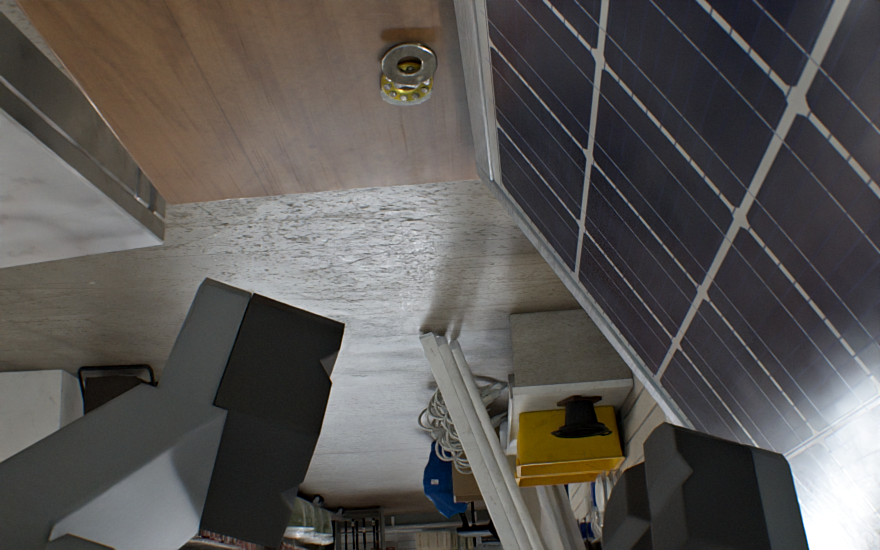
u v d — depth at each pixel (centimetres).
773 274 25.4
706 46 21.2
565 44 28.7
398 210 258.0
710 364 35.0
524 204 45.4
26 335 345.1
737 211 25.1
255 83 42.0
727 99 21.9
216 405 7.9
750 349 30.3
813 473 31.7
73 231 58.8
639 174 29.9
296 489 8.9
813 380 27.1
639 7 22.9
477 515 1026.8
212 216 253.6
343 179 51.9
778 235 23.8
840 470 29.2
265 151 48.2
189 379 8.0
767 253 25.0
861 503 29.1
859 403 25.1
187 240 268.2
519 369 346.3
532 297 336.2
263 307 8.9
